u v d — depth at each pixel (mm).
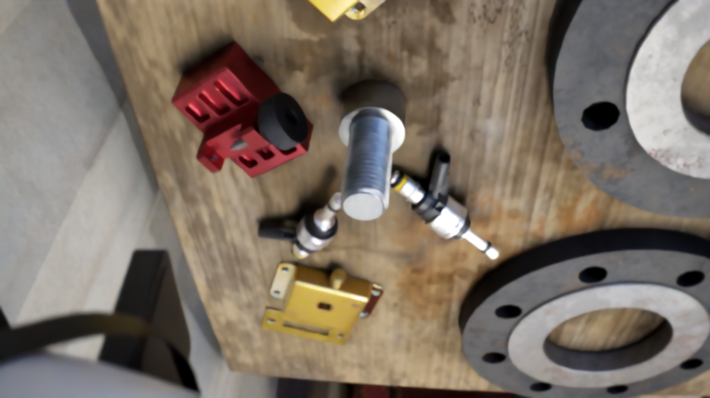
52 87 289
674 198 301
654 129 268
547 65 271
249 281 419
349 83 290
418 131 307
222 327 471
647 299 364
